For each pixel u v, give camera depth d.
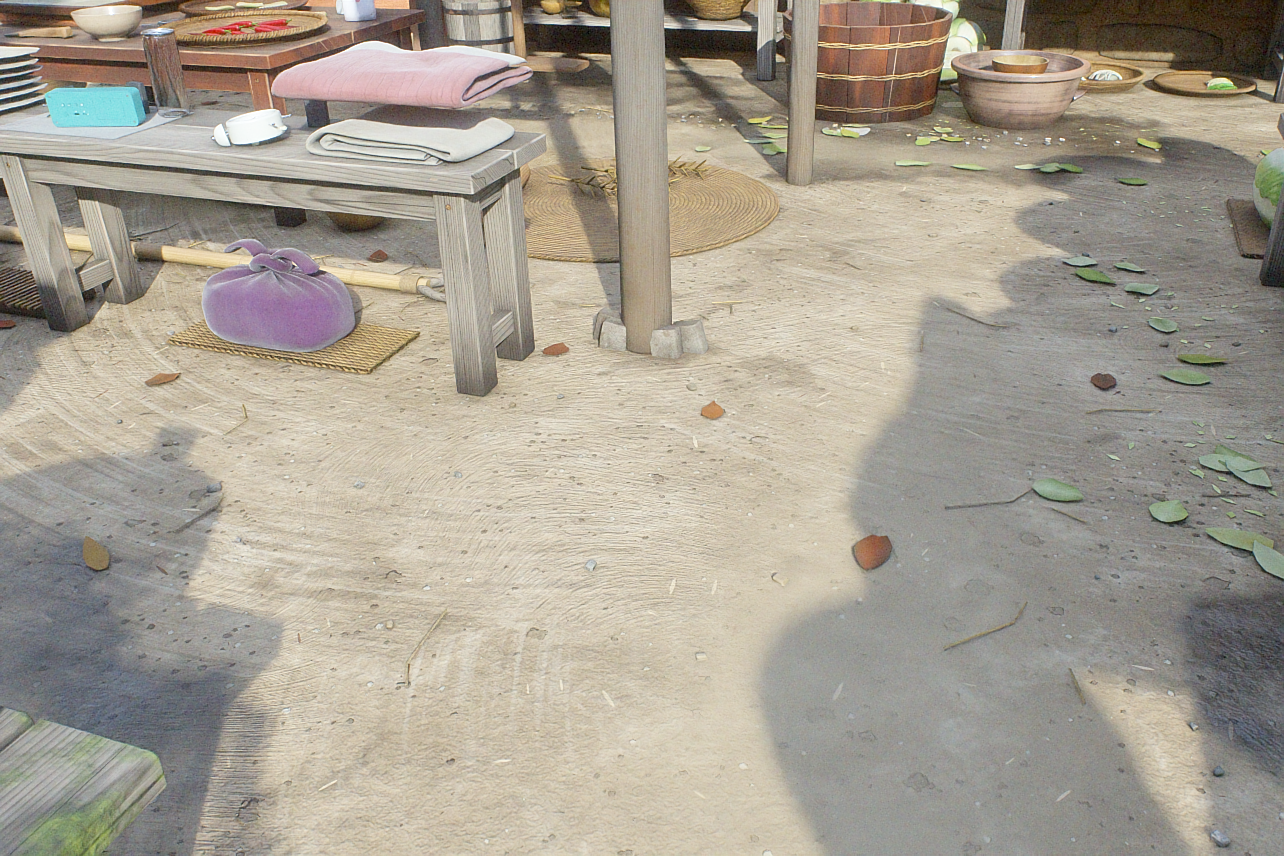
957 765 1.135
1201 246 2.465
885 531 1.511
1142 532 1.494
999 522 1.523
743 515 1.554
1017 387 1.880
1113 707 1.204
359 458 1.720
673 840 1.060
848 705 1.216
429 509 1.586
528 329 2.016
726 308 2.215
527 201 2.842
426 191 1.755
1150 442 1.706
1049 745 1.157
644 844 1.057
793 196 2.863
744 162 3.159
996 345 2.031
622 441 1.748
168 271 2.480
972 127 3.451
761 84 4.087
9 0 2.974
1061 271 2.351
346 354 2.040
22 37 2.797
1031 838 1.052
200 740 1.192
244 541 1.526
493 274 1.949
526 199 2.858
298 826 1.086
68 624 1.374
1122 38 4.168
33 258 2.120
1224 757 1.136
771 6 4.009
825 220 2.686
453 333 1.851
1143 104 3.667
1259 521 1.510
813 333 2.098
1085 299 2.212
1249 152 3.127
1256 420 1.759
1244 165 3.014
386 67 1.696
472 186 1.675
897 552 1.467
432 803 1.108
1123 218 2.647
